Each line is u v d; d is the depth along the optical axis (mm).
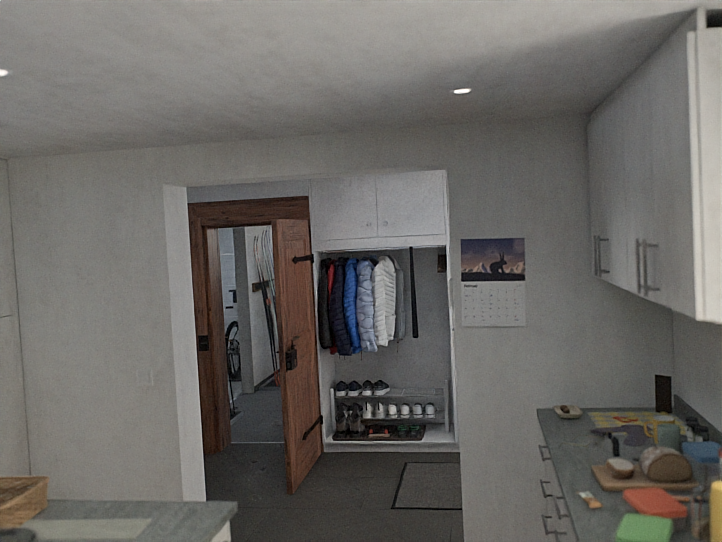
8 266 3746
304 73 2179
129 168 3701
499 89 2602
